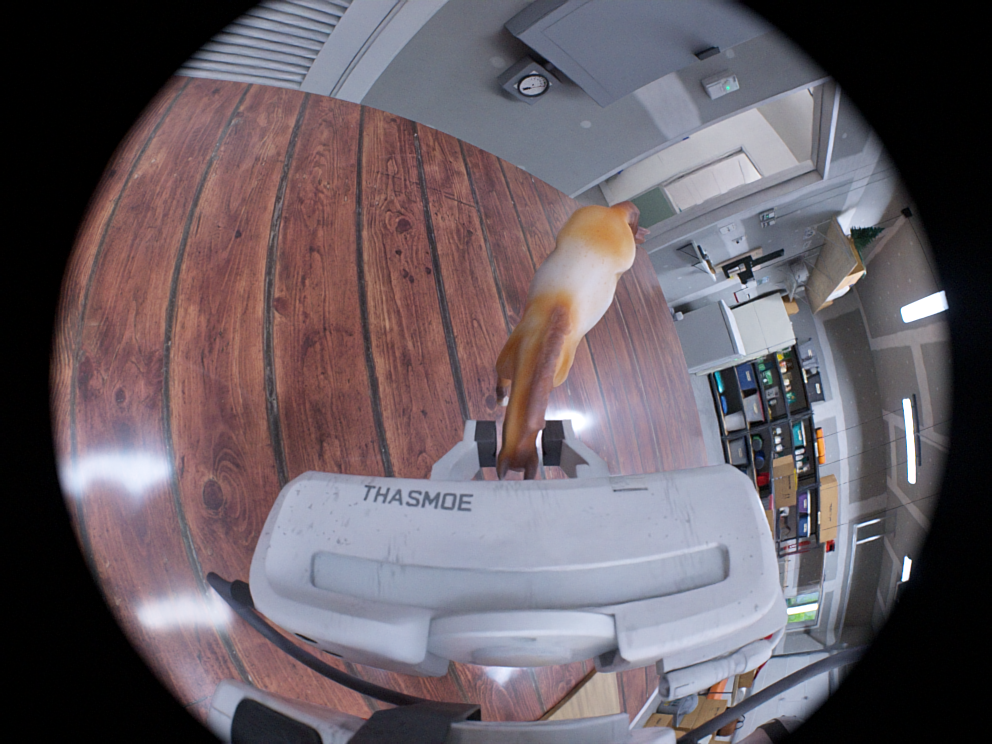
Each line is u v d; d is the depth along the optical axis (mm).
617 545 101
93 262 113
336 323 304
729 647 69
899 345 2015
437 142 489
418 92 643
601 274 190
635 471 637
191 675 102
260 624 95
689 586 85
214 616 145
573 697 350
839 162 823
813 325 3996
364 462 291
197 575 150
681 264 2252
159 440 159
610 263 188
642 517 109
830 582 3336
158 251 170
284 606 71
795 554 4084
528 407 156
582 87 612
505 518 113
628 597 87
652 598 85
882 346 2597
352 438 289
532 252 582
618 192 3727
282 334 262
